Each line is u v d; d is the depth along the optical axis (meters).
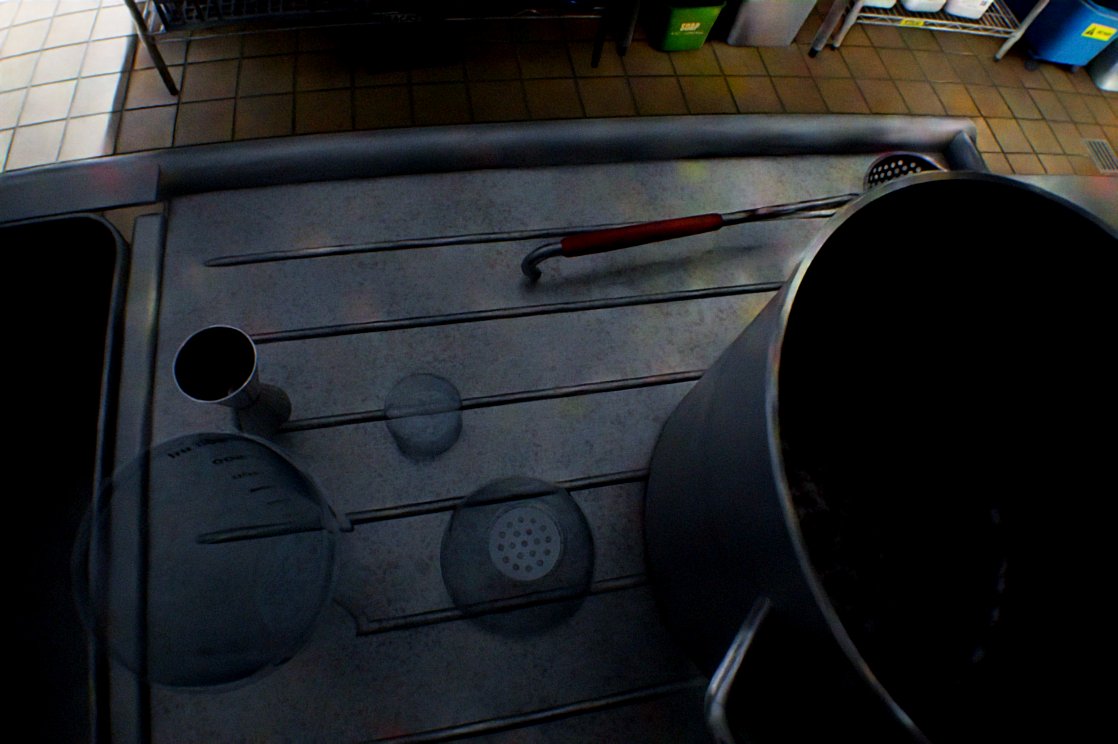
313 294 0.409
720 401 0.271
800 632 0.209
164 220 0.412
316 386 0.385
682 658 0.351
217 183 0.425
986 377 0.383
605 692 0.340
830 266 0.318
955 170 0.265
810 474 0.398
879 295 0.367
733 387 0.258
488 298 0.424
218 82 1.553
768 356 0.216
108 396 0.352
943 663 0.361
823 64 1.876
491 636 0.343
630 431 0.400
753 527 0.224
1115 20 1.774
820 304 0.373
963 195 0.278
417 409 0.384
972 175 0.266
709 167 0.495
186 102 1.517
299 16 1.396
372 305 0.411
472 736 0.322
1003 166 1.822
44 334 0.508
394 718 0.321
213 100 1.531
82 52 1.547
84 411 0.663
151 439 0.359
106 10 1.617
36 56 1.527
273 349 0.391
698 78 1.769
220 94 1.538
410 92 1.615
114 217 1.366
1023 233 0.294
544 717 0.328
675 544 0.312
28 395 0.602
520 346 0.413
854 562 0.380
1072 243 0.285
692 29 1.727
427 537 0.359
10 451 0.654
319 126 1.534
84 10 1.610
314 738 0.312
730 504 0.243
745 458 0.230
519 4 1.488
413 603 0.345
